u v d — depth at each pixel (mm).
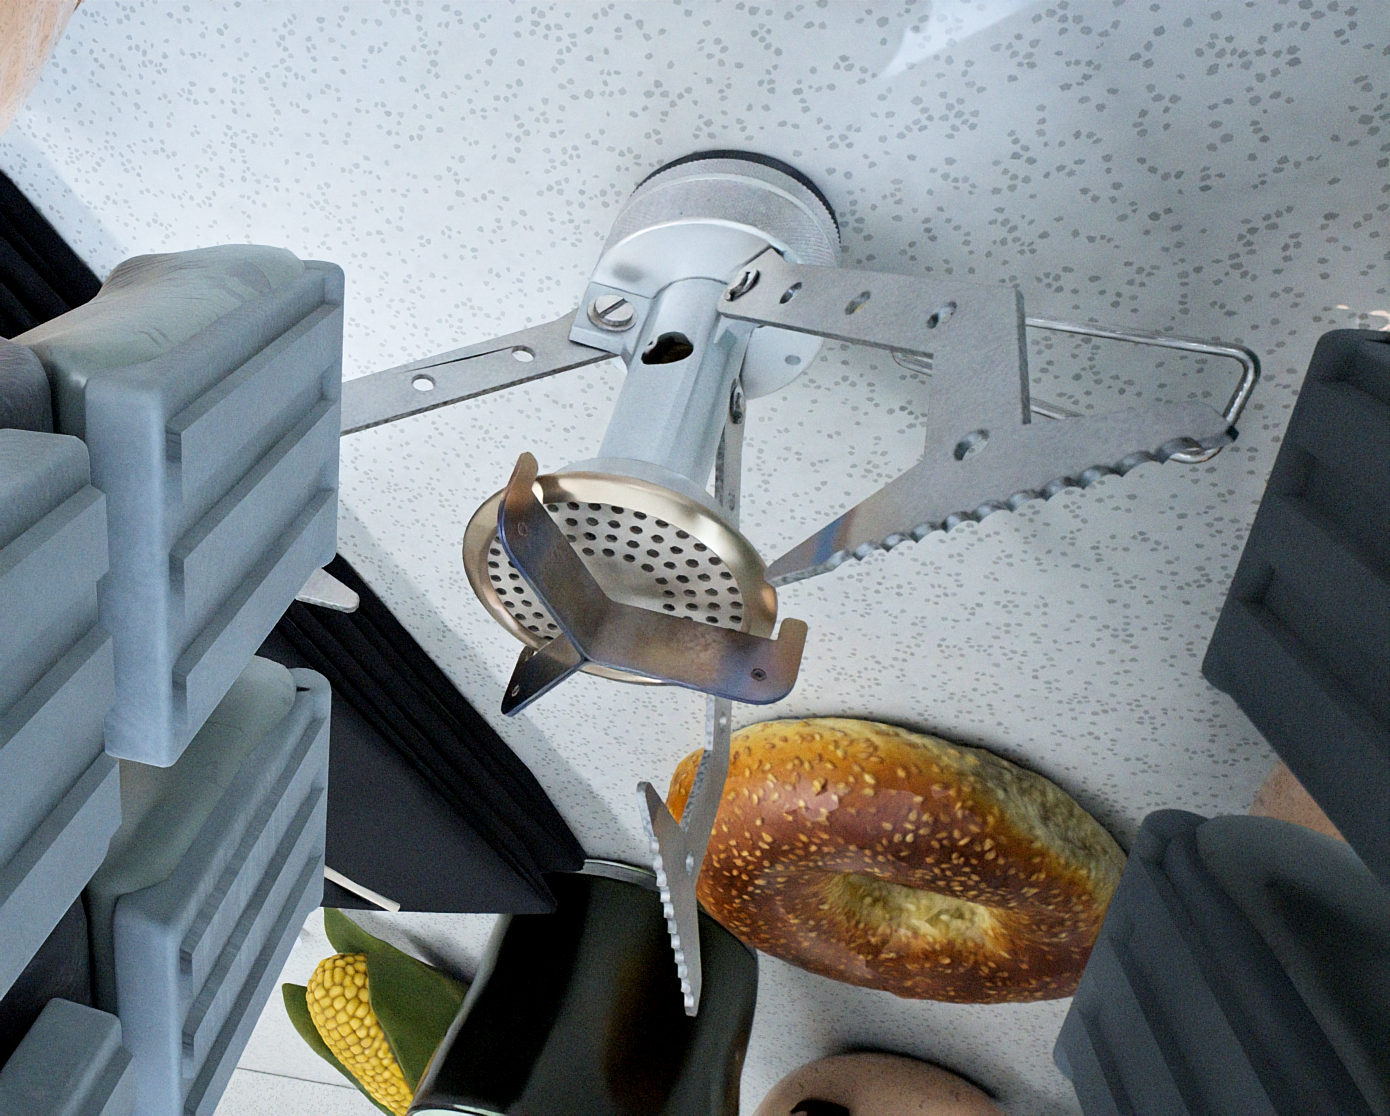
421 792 316
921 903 283
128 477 52
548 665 164
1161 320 173
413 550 296
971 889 252
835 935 288
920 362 180
